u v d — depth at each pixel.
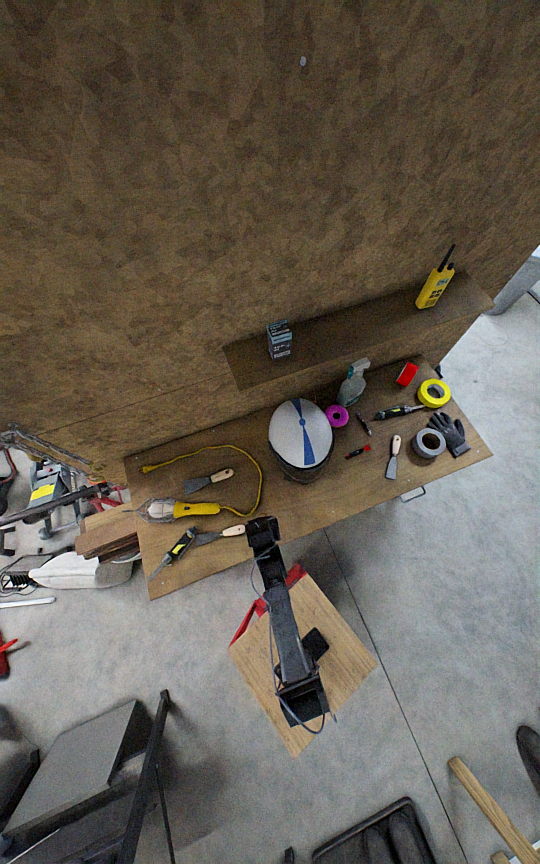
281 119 0.421
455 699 1.550
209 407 1.057
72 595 1.750
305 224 0.577
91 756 1.319
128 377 0.767
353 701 1.549
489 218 0.750
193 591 1.755
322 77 0.398
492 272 0.973
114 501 1.840
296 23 0.348
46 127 0.347
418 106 0.471
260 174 0.472
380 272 0.774
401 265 0.781
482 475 2.026
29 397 0.701
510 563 1.807
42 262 0.466
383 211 0.616
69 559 1.518
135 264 0.523
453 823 1.371
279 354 0.757
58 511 1.944
